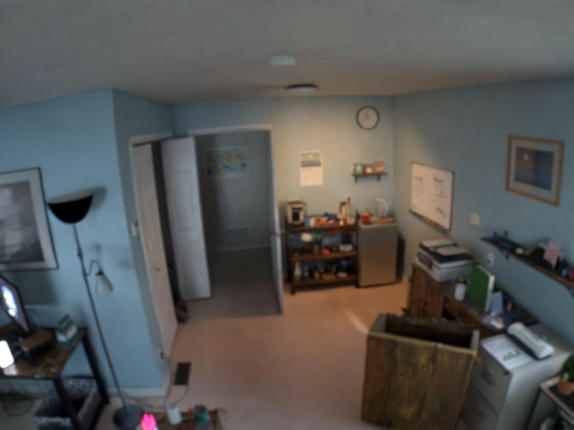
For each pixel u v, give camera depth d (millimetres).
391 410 2187
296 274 4485
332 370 2973
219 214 5921
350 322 3728
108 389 2586
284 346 3366
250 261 5570
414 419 2108
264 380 2882
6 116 1969
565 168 1885
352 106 4409
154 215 3245
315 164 4522
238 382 2861
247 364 3105
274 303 4227
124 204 2280
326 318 3839
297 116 4344
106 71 1496
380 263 4420
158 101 3436
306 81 2733
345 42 1349
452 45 1313
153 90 2521
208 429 1602
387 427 2233
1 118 1965
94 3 655
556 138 1931
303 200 4619
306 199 4622
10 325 2080
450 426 1979
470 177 3003
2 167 2048
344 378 2857
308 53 1574
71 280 2328
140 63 1449
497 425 1824
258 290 4581
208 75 2074
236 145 5686
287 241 4724
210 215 5903
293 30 1141
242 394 2712
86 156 2145
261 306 4166
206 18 926
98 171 2182
